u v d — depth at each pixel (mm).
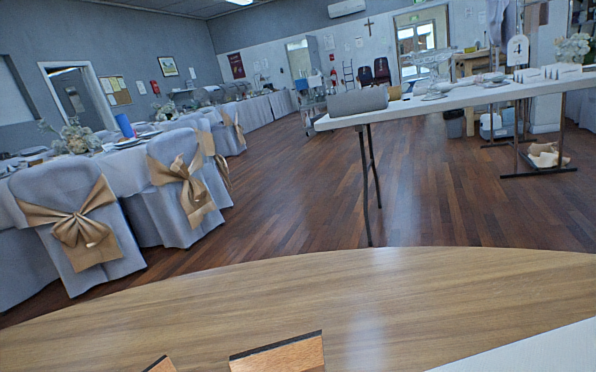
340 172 3580
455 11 9480
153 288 475
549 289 315
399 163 3463
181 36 9878
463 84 1807
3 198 2038
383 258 424
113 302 462
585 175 2337
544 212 1978
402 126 5285
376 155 3943
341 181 3284
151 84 8615
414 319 315
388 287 367
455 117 3854
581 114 3320
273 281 427
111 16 7658
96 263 2079
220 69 11656
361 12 10003
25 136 5830
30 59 5995
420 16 13628
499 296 320
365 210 1923
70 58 6684
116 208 2152
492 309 306
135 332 386
